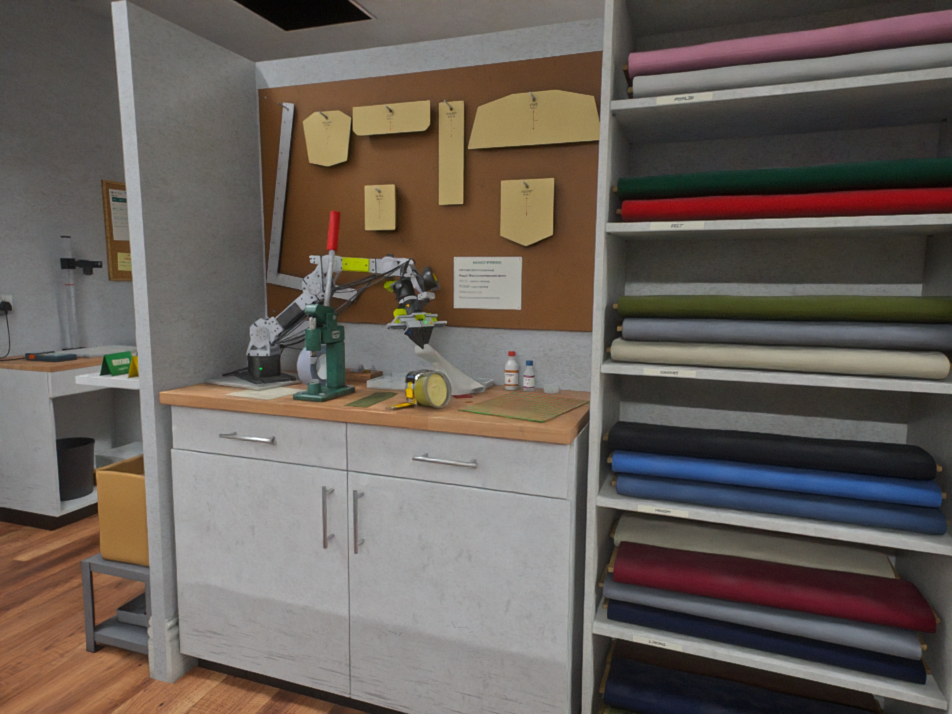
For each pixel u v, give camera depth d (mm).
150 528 1896
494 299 1942
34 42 3362
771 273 1668
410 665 1669
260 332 1945
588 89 1774
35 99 3376
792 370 1346
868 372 1282
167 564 1915
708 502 1415
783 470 1378
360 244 2084
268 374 1970
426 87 1939
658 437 1458
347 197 2079
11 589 2516
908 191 1226
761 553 1595
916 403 1548
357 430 1640
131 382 1894
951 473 1318
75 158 3590
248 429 1764
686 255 1735
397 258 1858
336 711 1816
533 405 1649
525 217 1850
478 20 3668
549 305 1886
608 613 1529
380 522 1649
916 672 1317
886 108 1378
